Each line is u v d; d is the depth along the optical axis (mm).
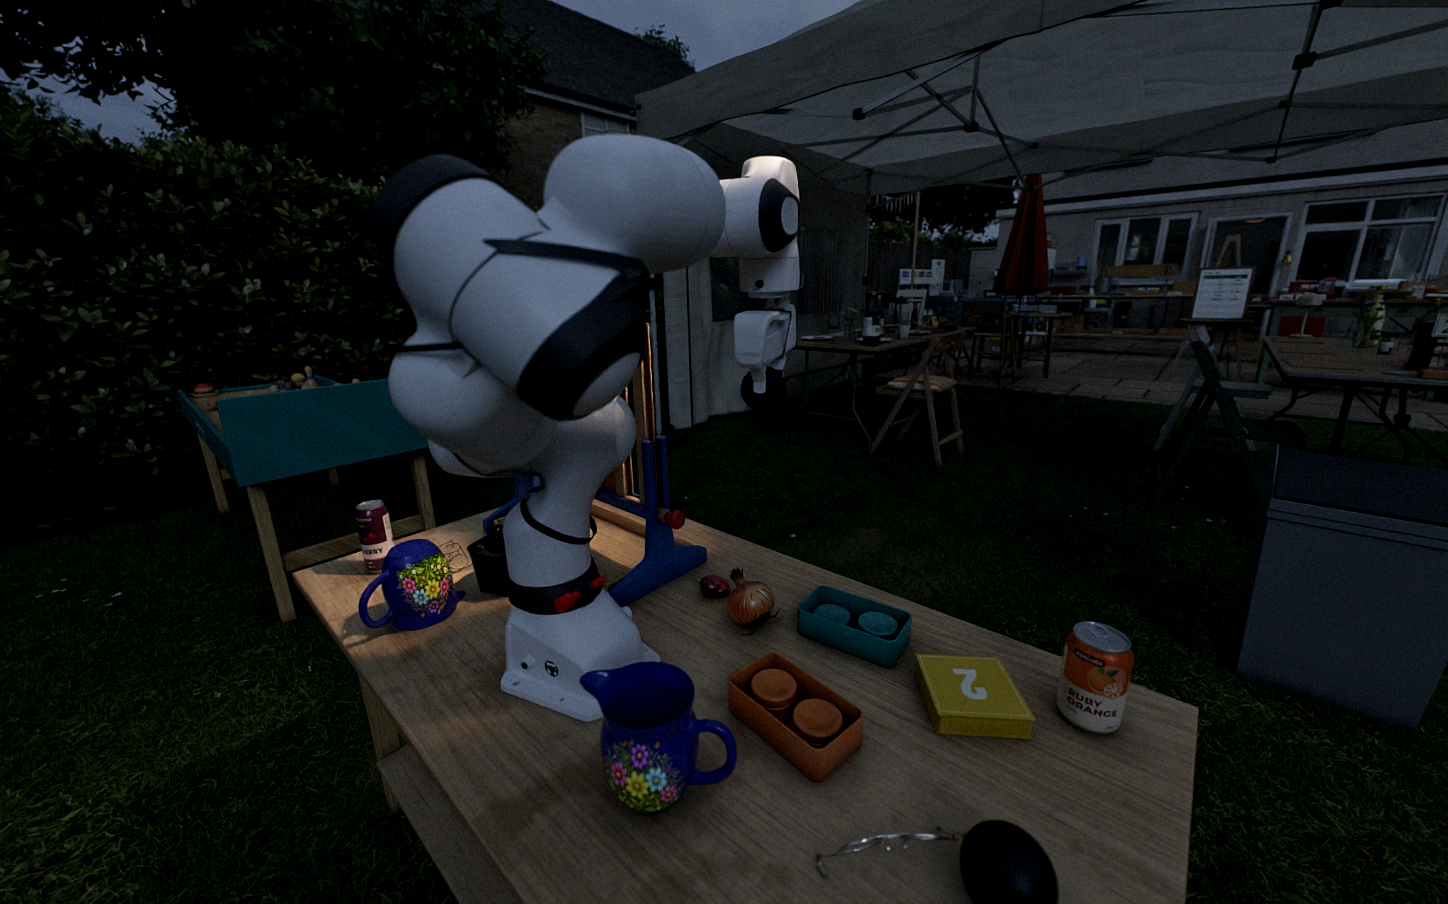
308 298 3536
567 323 357
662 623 856
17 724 1474
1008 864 427
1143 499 2812
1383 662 1347
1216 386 2390
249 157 3499
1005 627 1796
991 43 2083
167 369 3221
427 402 408
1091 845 506
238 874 1078
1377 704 1372
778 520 2654
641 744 505
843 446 3847
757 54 2759
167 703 1537
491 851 514
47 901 1037
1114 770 583
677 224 423
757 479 3208
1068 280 11025
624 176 377
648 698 601
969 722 627
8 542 2575
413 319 4082
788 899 467
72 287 2893
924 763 597
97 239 2942
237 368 3491
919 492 2971
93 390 3060
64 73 5687
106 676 1633
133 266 3062
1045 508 2722
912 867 491
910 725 648
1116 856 496
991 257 11876
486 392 421
